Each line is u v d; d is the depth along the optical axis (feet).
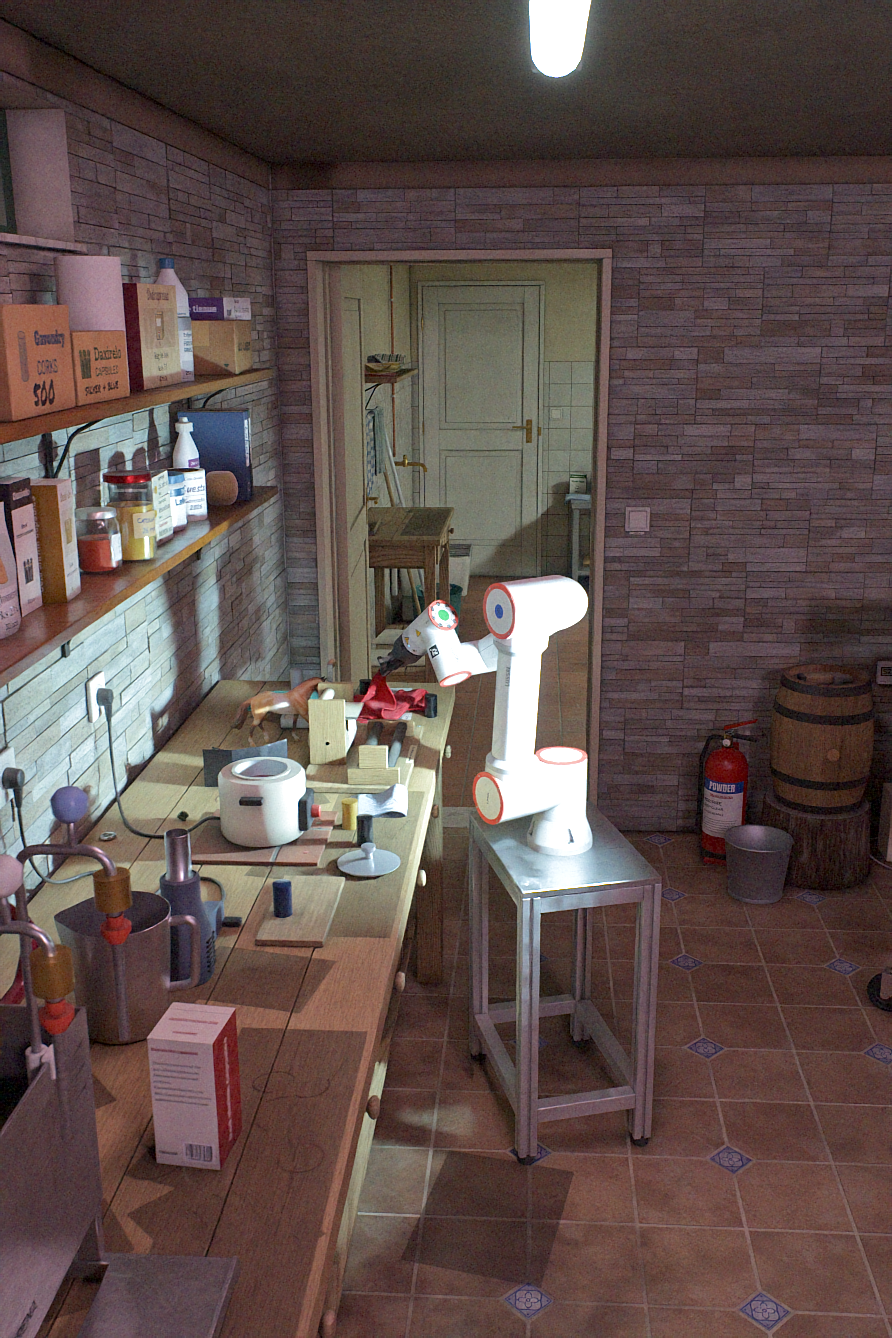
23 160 7.776
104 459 8.508
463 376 28.757
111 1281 4.250
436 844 11.474
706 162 13.253
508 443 29.082
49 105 7.565
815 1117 9.874
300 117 10.326
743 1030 11.063
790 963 12.191
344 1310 7.986
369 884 7.412
